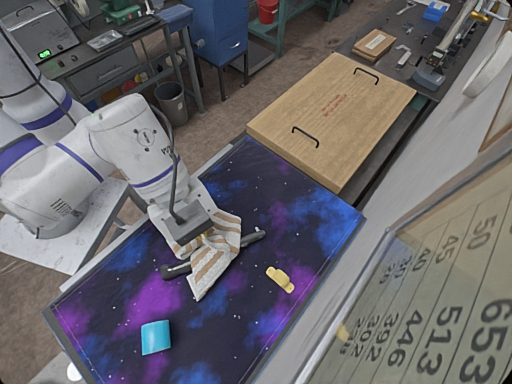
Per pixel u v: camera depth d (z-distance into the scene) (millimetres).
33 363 1287
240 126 2170
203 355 497
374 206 727
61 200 407
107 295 551
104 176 466
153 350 456
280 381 315
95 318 527
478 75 387
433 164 372
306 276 578
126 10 1395
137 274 575
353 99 1024
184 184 447
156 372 481
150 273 577
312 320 403
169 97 2108
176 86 2028
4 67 521
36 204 382
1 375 1239
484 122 272
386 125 952
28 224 731
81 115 705
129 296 551
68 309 535
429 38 1382
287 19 2819
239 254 602
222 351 501
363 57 1274
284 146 892
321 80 1083
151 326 476
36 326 1378
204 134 2118
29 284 1491
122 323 523
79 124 476
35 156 389
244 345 507
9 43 499
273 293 558
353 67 1135
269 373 421
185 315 533
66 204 417
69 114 662
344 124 951
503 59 359
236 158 748
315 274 580
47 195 391
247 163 739
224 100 2321
